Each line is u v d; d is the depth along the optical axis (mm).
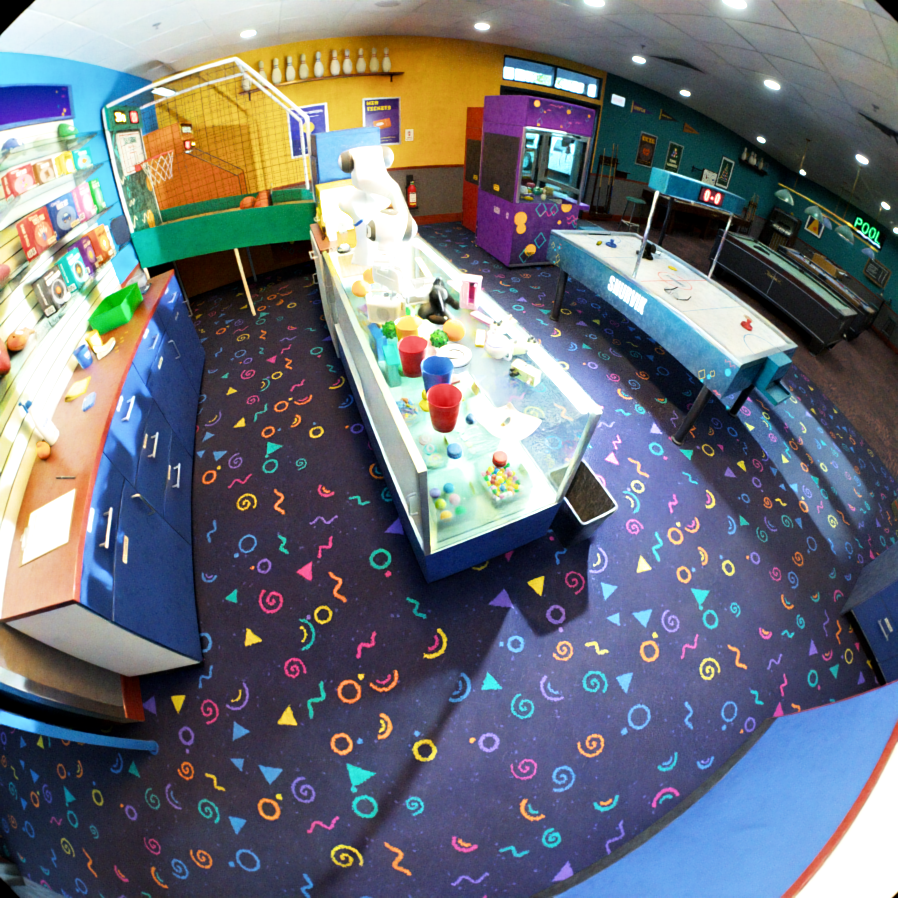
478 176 3904
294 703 1273
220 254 3315
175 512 1514
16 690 453
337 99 3036
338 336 2204
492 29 2305
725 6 577
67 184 957
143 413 1394
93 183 1096
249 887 654
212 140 2749
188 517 1650
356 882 777
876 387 3365
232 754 1075
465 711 1309
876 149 1016
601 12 1342
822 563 1667
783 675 1268
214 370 2626
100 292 1549
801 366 3238
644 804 990
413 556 1753
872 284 4994
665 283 2181
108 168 1440
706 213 5544
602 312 3350
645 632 1513
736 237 3990
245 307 3284
